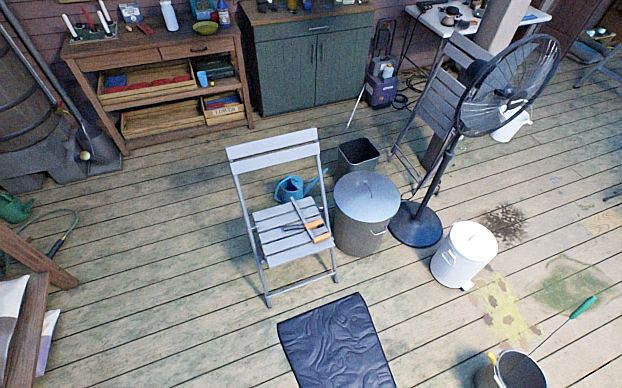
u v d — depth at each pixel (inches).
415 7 112.98
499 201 93.02
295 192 82.34
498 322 70.17
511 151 107.68
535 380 54.89
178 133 101.77
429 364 64.21
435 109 80.86
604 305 73.59
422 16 107.88
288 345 65.38
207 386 60.42
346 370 62.77
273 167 98.79
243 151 55.73
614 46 158.51
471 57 72.10
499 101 51.05
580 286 76.40
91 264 75.69
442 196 93.48
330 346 65.56
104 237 80.59
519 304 73.00
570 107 126.24
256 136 108.12
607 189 97.73
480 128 54.66
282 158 58.68
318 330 67.52
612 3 160.12
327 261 78.40
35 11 80.01
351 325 68.41
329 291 73.46
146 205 87.57
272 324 68.22
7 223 82.28
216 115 102.97
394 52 131.65
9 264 69.10
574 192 96.44
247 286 73.52
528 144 110.40
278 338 66.43
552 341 67.98
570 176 100.84
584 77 132.32
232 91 116.85
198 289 72.63
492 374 55.34
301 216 64.80
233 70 97.01
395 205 67.52
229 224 84.47
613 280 77.78
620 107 127.52
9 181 84.57
